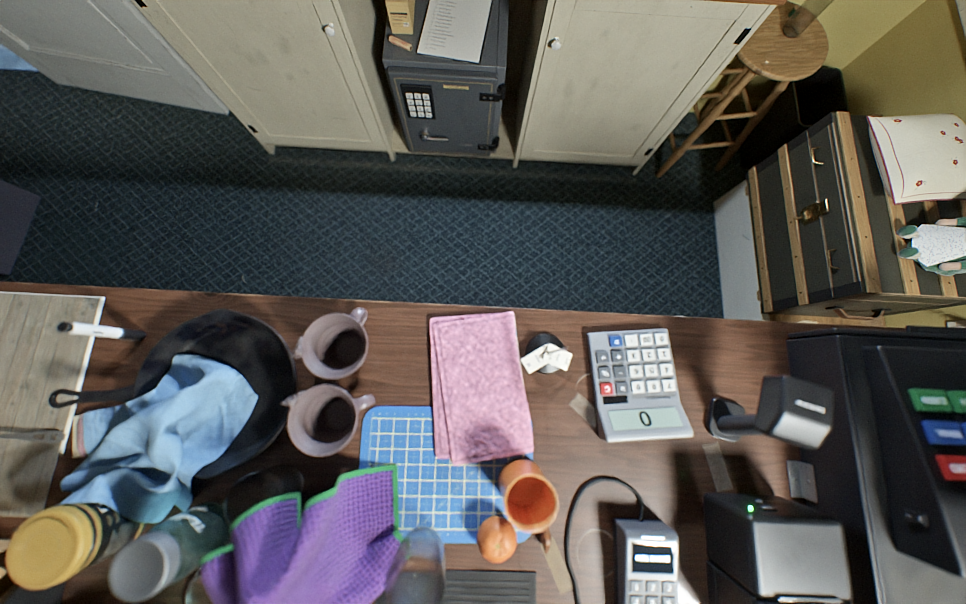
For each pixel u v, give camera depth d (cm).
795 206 124.6
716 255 174.5
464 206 176.5
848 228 106.4
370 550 58.8
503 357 66.4
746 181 148.0
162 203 172.9
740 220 160.9
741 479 64.7
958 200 107.8
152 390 62.9
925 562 49.7
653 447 65.4
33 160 175.8
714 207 179.1
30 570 49.6
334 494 52.5
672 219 177.8
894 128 102.9
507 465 62.7
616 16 103.9
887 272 103.1
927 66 130.7
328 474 63.1
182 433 62.7
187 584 59.2
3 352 65.8
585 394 67.0
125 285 164.4
